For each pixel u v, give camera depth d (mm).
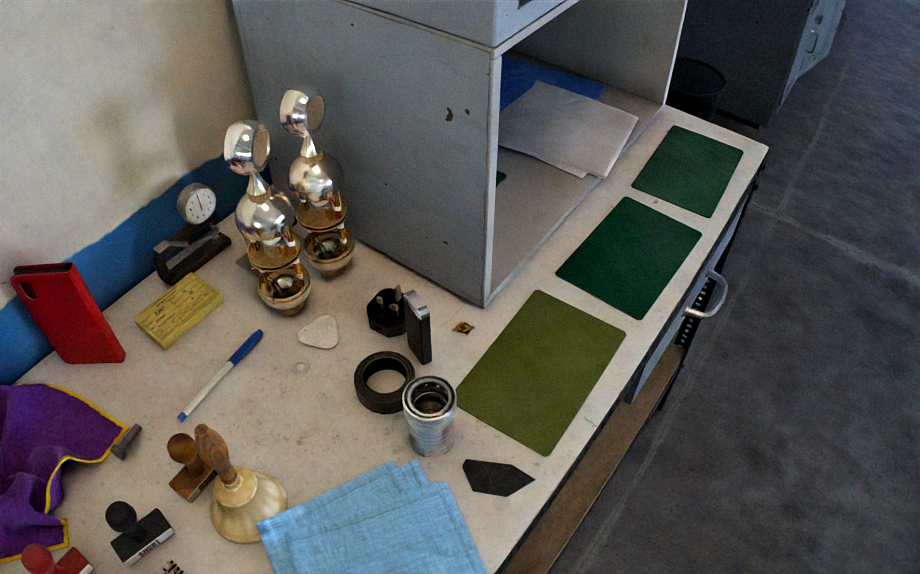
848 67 2876
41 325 700
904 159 2369
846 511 1395
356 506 642
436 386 655
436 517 633
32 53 603
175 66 767
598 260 882
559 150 1011
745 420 1588
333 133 789
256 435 700
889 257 1987
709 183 996
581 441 696
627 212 949
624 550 1366
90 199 744
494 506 645
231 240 913
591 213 950
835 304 1851
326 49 702
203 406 724
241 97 880
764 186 2235
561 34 1156
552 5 618
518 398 733
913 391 1621
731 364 1711
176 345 784
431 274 840
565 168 987
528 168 990
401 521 629
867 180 2269
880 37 3138
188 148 841
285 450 688
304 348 783
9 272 683
